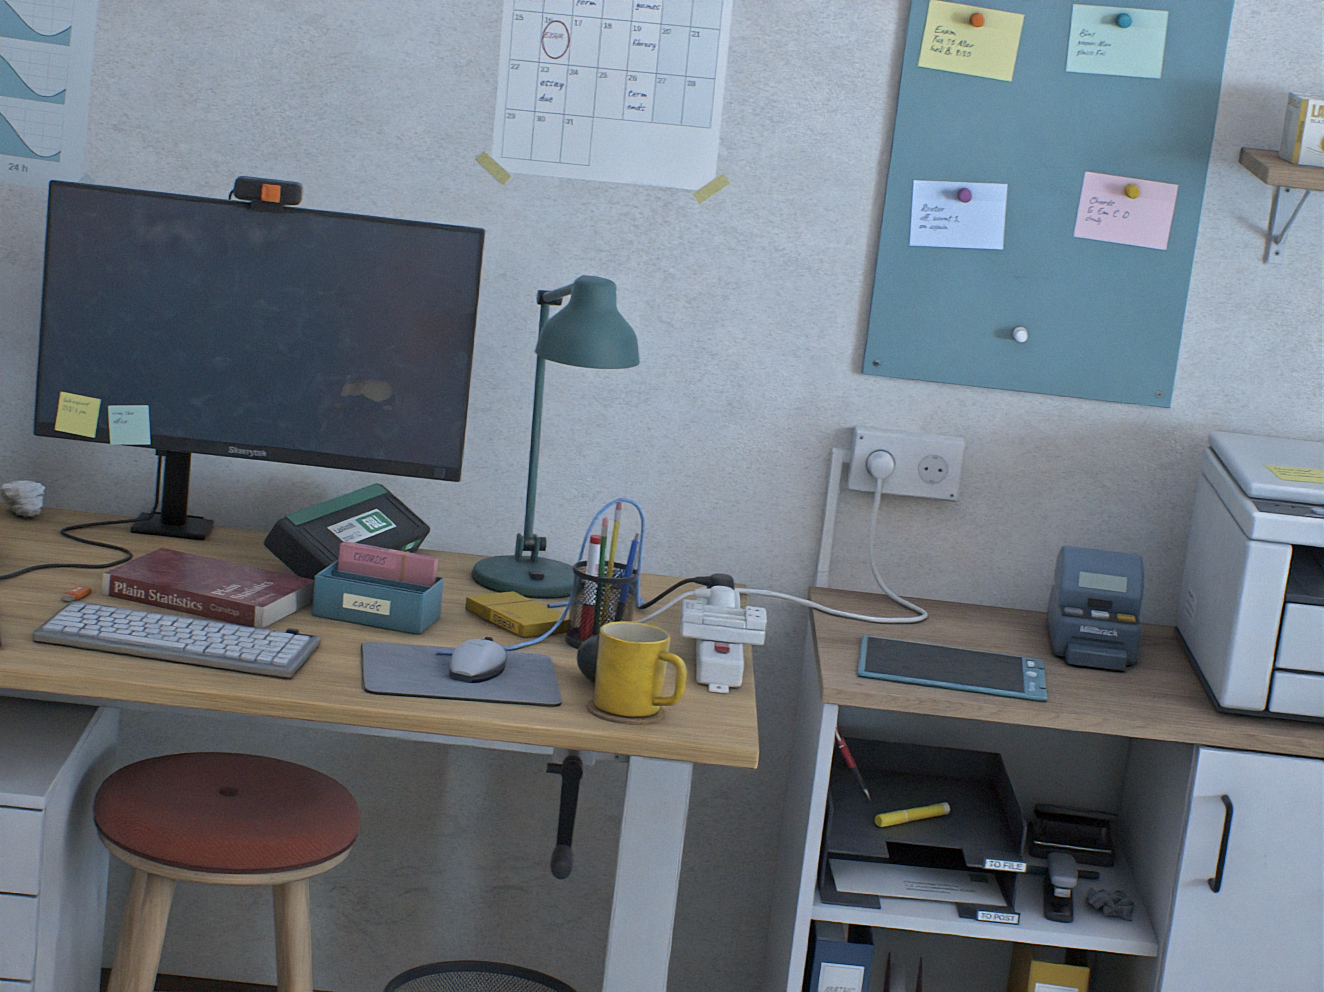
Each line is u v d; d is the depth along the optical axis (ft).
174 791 12.256
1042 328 13.379
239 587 12.325
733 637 12.210
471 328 12.387
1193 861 12.362
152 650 11.585
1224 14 13.034
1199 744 12.301
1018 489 13.601
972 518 13.636
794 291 13.390
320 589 12.332
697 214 13.310
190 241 12.309
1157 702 12.512
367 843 14.049
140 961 12.102
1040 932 12.579
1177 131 13.160
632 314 13.423
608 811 13.998
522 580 13.001
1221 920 12.424
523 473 13.606
